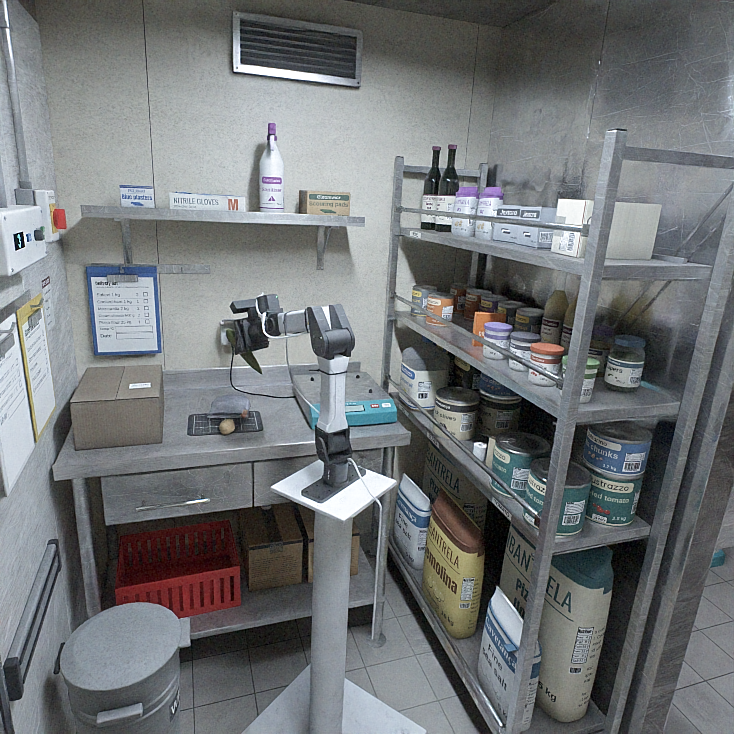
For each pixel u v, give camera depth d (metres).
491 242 1.616
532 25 1.928
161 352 2.026
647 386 1.519
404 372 2.196
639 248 1.296
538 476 1.386
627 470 1.394
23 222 1.133
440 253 2.305
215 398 2.024
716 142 1.292
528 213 1.459
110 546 2.130
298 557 2.044
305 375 2.101
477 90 2.148
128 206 1.758
